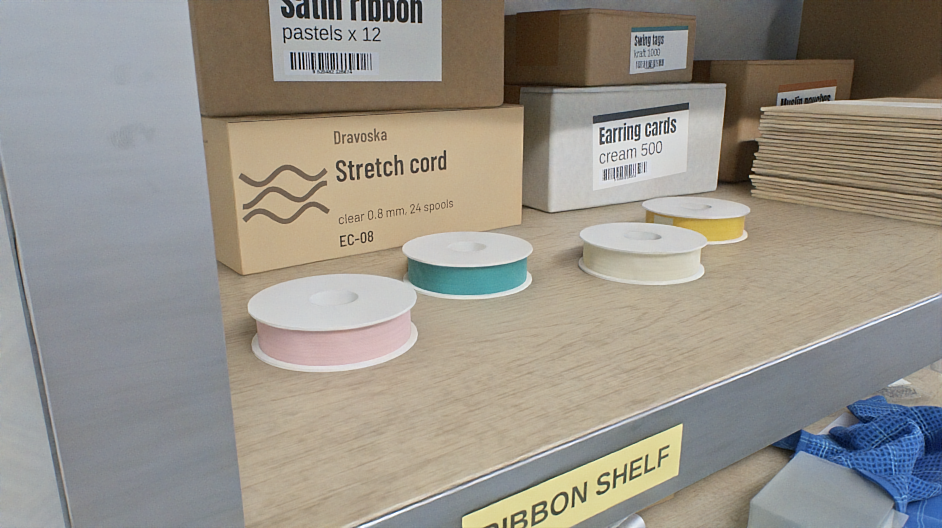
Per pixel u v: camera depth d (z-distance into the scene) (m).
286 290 0.322
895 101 0.690
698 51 0.880
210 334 0.150
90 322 0.136
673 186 0.634
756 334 0.317
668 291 0.377
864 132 0.551
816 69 0.750
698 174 0.646
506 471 0.215
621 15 0.569
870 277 0.399
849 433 0.821
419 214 0.475
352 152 0.434
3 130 0.121
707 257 0.441
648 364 0.286
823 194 0.588
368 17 0.426
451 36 0.455
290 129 0.406
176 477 0.153
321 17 0.413
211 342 0.151
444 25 0.451
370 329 0.286
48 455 0.560
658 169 0.619
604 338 0.313
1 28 0.118
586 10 0.545
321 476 0.210
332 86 0.426
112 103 0.129
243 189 0.397
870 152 0.553
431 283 0.373
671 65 0.629
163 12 0.131
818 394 0.318
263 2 0.396
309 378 0.275
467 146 0.486
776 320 0.334
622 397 0.258
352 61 0.428
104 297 0.136
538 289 0.381
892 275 0.402
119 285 0.137
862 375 0.339
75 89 0.126
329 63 0.422
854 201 0.570
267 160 0.402
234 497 0.162
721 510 0.742
